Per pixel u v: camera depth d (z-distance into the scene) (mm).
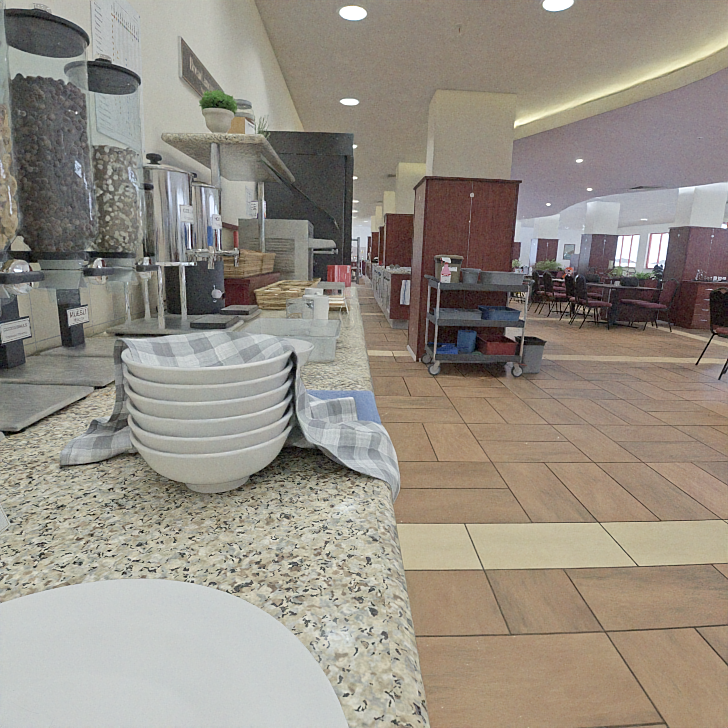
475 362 4981
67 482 420
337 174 3145
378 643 256
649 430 3097
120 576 301
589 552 1762
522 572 1643
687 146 5244
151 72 1465
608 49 3369
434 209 4613
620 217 15515
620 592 1540
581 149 5727
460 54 3617
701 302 8211
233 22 2423
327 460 489
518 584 1579
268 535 354
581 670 1231
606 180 7760
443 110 4459
